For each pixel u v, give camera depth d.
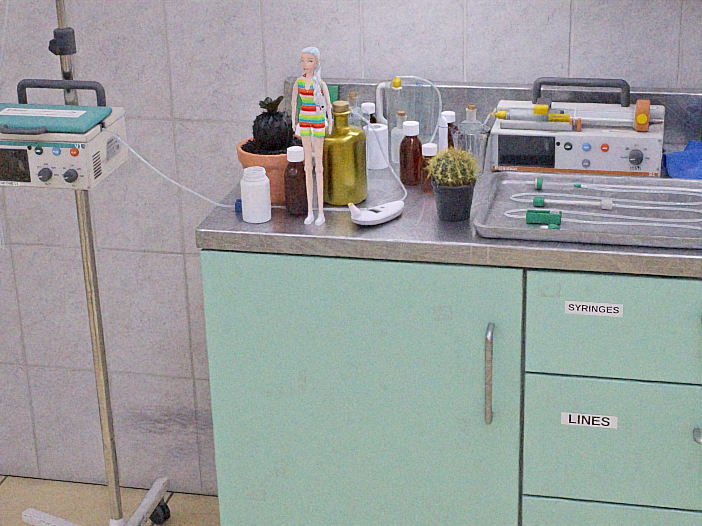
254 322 2.306
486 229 2.168
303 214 2.309
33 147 2.311
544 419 2.253
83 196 2.536
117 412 3.162
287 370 2.327
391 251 2.197
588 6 2.579
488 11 2.625
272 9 2.719
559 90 2.617
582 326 2.177
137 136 2.888
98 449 3.213
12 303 3.114
